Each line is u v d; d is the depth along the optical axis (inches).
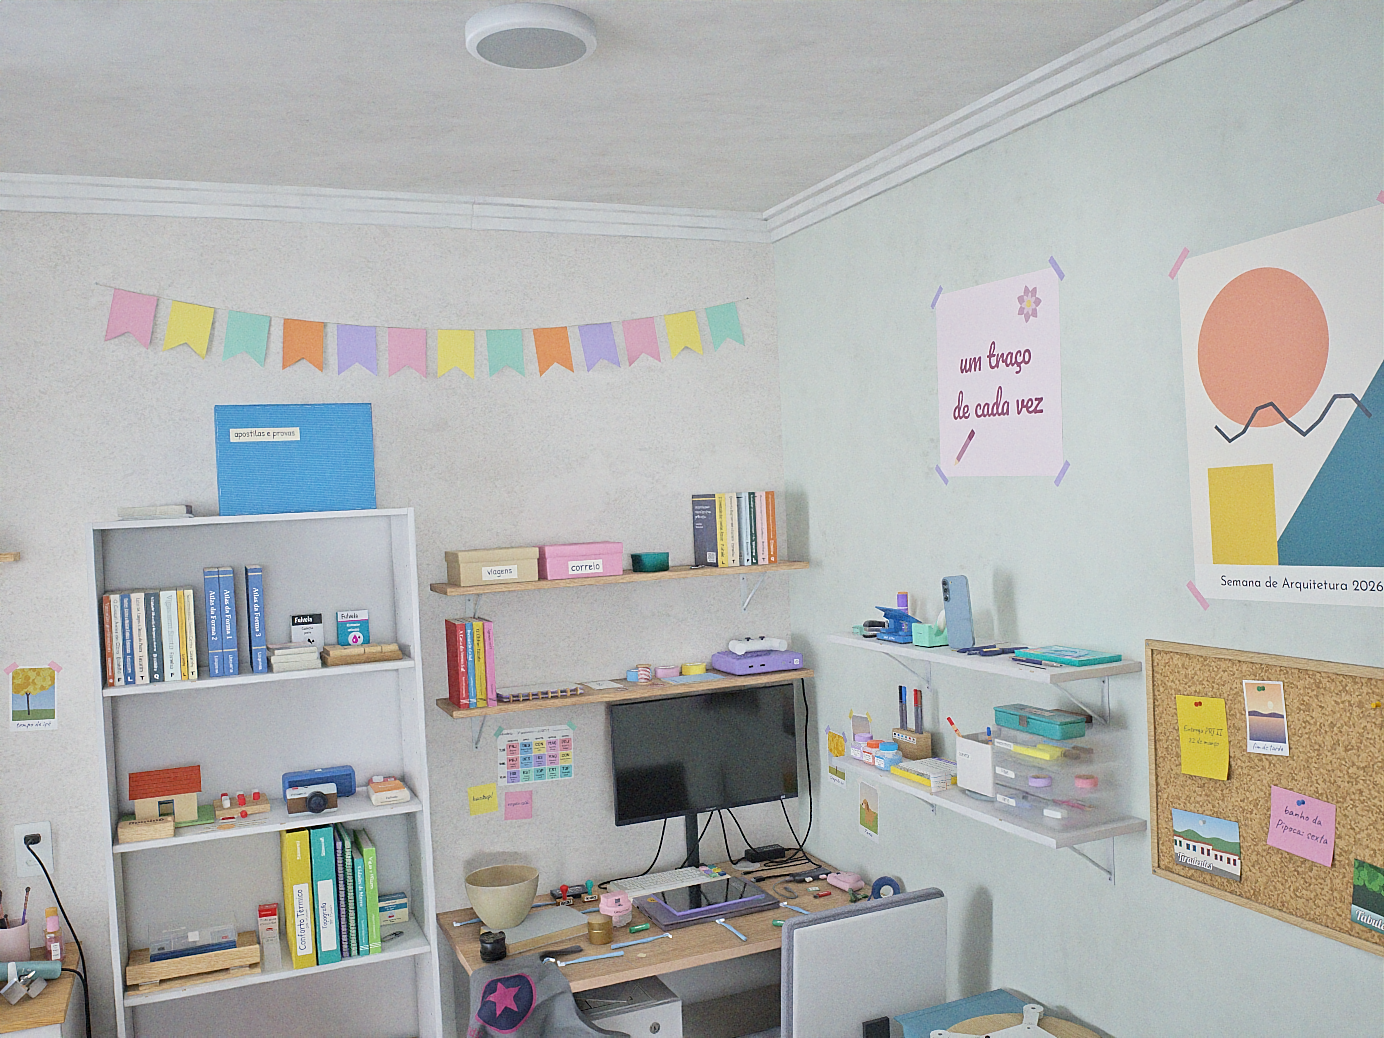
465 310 121.18
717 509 124.56
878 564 118.25
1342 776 70.34
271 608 112.73
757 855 131.44
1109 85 84.87
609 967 103.78
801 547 132.95
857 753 109.87
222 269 111.75
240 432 104.80
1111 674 84.56
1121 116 84.80
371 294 117.37
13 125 90.19
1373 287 67.24
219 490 104.11
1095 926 91.46
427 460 119.59
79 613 106.72
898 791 116.81
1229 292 76.81
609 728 127.35
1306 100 70.63
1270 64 72.84
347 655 107.38
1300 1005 74.08
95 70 80.14
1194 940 82.14
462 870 120.86
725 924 112.33
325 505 107.74
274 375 113.66
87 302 107.03
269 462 105.79
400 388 118.52
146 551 108.30
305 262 114.82
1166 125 80.96
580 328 126.04
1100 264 87.62
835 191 119.29
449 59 82.02
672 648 130.34
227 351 111.70
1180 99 79.67
